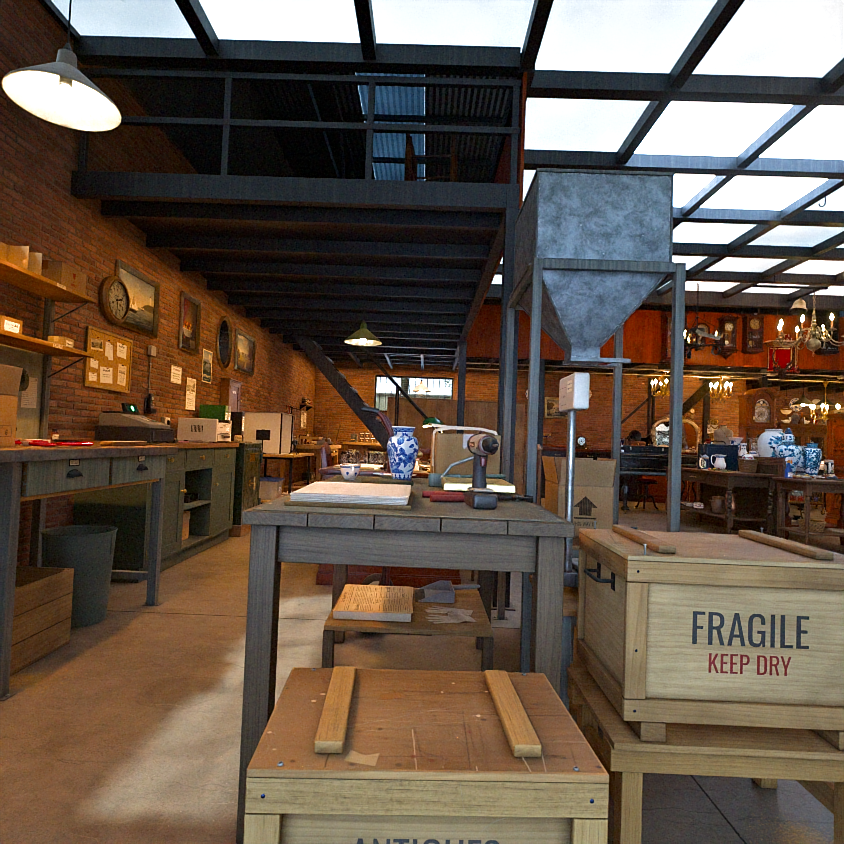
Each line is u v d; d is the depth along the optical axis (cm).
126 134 410.7
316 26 332.2
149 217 382.6
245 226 419.7
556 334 287.6
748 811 154.7
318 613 314.4
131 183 348.9
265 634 136.3
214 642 264.8
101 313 387.8
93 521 363.3
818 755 130.2
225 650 255.5
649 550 140.9
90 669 229.8
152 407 455.3
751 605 134.3
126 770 162.5
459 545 138.3
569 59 352.3
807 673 133.6
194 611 309.6
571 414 207.0
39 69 192.5
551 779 81.0
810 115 398.9
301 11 320.9
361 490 160.8
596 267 245.8
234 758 170.6
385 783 80.2
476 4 311.0
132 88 416.2
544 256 255.5
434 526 134.8
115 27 339.5
